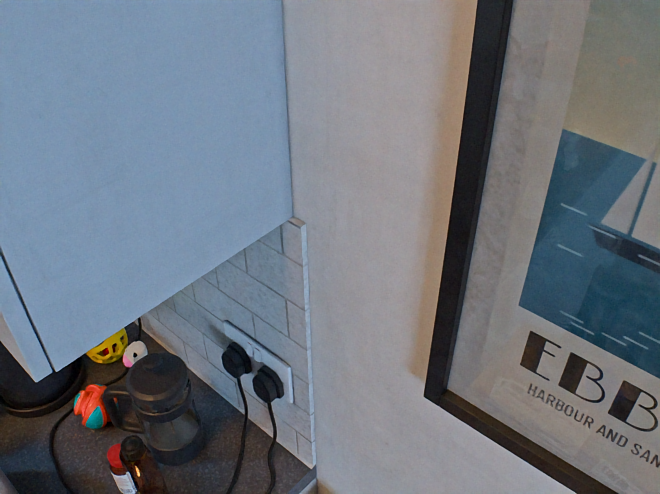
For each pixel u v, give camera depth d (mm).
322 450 975
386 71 513
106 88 452
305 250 719
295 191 684
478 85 437
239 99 564
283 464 1016
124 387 960
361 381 786
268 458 1016
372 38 505
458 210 508
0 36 373
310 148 630
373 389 775
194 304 1013
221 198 602
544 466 590
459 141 497
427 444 752
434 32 462
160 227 555
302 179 664
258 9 535
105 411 1035
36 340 497
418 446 769
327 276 722
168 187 542
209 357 1085
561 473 577
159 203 542
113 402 983
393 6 475
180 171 545
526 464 638
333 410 879
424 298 622
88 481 985
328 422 909
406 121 525
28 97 406
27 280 466
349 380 806
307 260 735
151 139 505
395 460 828
